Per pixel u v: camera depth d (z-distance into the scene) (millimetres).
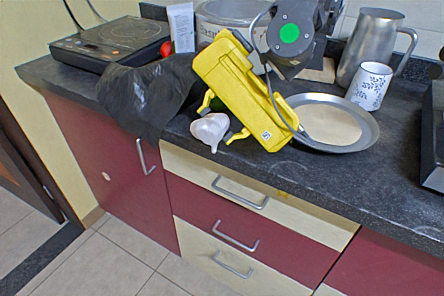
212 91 431
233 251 861
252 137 574
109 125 786
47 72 789
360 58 669
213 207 757
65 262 1228
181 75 571
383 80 598
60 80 753
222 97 423
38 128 953
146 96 614
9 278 1167
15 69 815
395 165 517
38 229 1353
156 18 1132
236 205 689
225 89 418
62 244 1293
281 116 394
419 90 743
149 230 1170
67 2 884
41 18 834
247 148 548
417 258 482
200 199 768
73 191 1197
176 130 588
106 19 1032
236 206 692
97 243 1303
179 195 821
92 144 934
